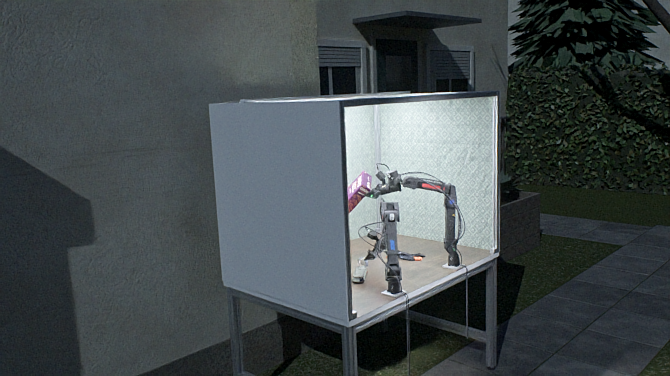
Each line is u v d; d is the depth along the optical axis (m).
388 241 2.849
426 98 2.819
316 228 2.571
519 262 5.723
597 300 4.646
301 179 2.591
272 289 2.856
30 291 2.660
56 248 2.727
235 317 3.167
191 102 3.178
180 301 3.235
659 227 6.812
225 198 3.017
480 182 3.500
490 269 3.476
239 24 3.361
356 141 3.852
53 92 2.658
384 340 4.084
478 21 8.357
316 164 2.510
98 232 2.865
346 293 2.501
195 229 3.265
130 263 3.001
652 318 4.255
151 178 3.045
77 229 2.790
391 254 2.837
